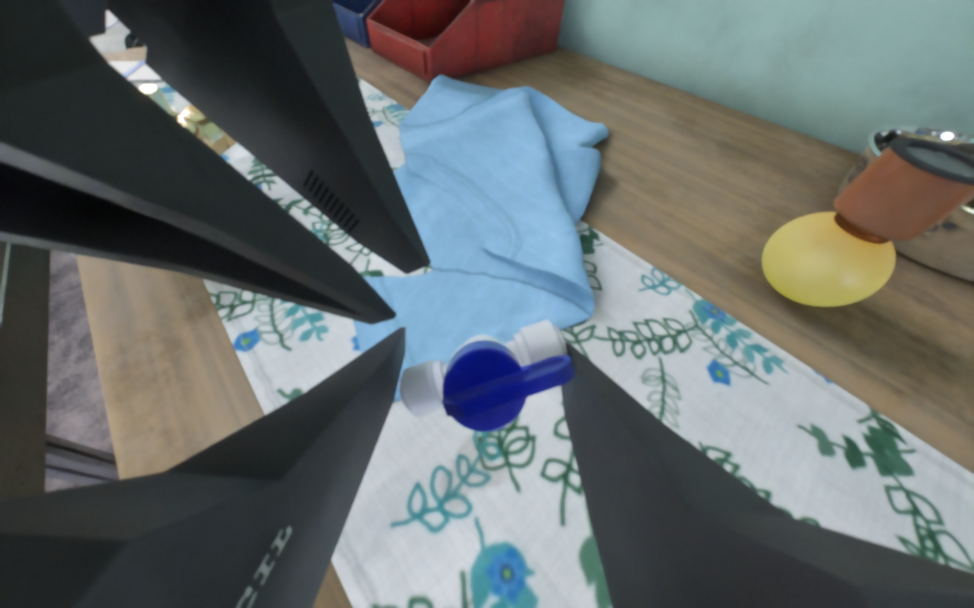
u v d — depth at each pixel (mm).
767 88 413
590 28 534
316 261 62
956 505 155
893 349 211
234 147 321
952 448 173
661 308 221
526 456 160
